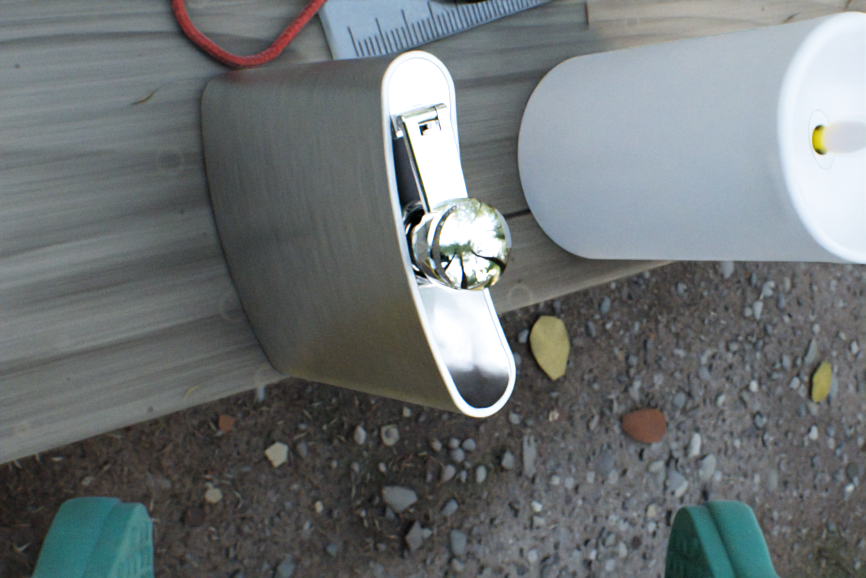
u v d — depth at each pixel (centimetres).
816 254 39.8
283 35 39.7
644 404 159.8
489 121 45.7
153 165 37.4
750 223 39.9
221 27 38.8
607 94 43.6
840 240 39.6
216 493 121.3
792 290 179.4
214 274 38.7
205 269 38.5
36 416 35.2
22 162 34.9
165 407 37.8
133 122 37.0
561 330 149.4
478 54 45.3
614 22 49.8
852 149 40.3
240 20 39.2
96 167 36.3
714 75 40.2
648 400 160.3
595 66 45.5
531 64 47.0
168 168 37.7
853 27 39.5
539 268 47.4
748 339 172.9
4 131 34.6
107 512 17.6
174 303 37.9
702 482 167.4
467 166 45.1
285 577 125.8
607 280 49.9
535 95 46.7
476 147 45.3
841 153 40.8
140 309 37.2
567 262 48.3
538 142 45.7
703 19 53.2
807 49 38.2
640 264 50.9
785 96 37.7
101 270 36.4
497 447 144.1
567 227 46.3
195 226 38.3
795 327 179.7
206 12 38.4
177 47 37.8
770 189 38.4
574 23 48.4
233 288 39.1
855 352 189.4
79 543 16.8
